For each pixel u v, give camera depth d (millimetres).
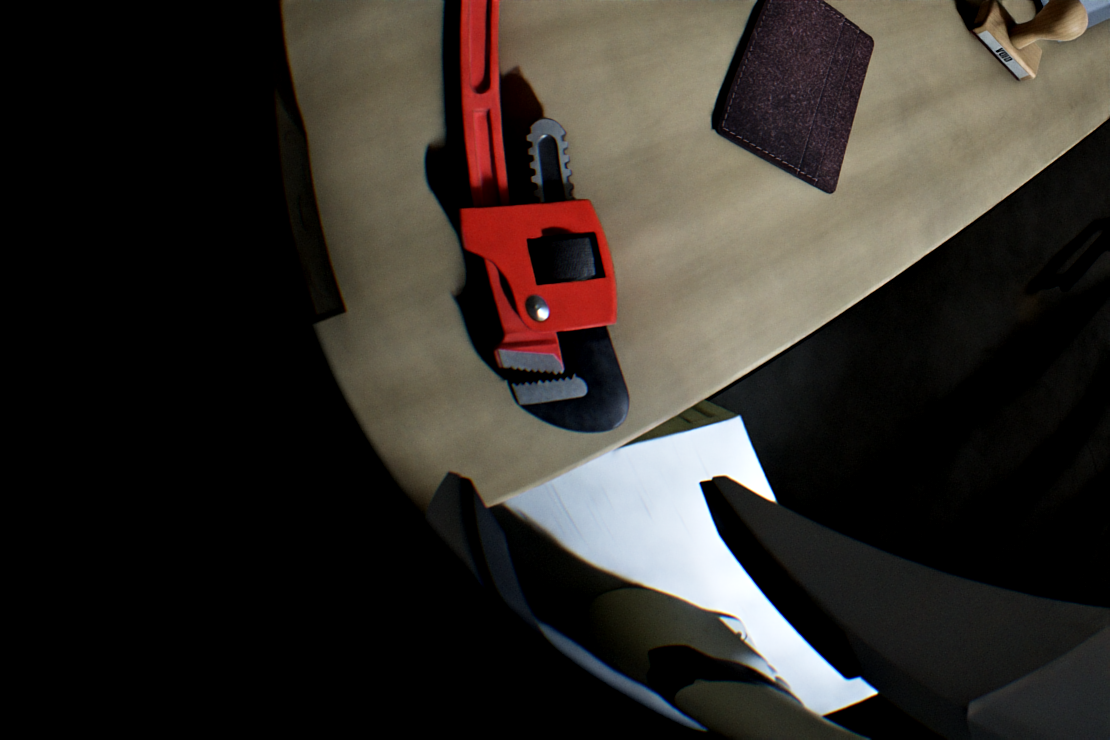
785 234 285
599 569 217
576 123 216
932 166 378
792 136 303
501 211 160
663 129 251
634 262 219
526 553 168
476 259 157
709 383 225
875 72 365
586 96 223
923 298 1479
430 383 110
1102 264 2139
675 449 335
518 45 199
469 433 116
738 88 286
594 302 178
